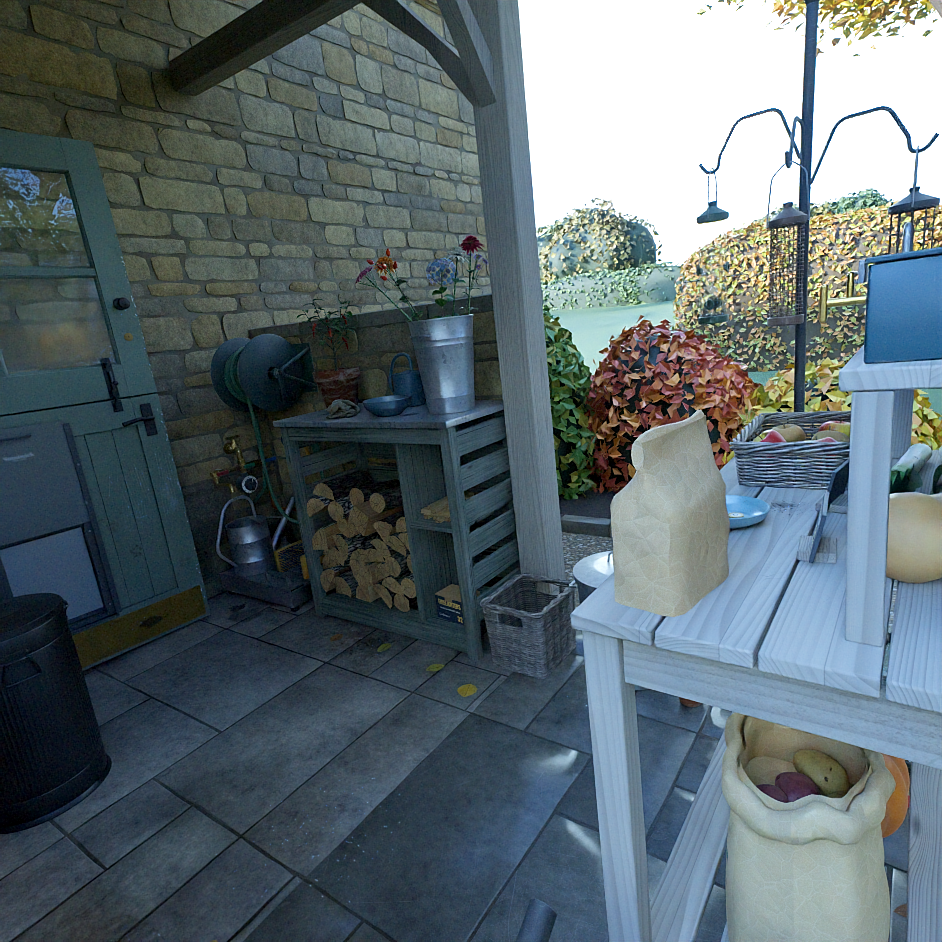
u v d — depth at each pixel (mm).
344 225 3716
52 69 2487
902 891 1264
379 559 2534
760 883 760
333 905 1366
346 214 3713
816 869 717
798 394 1588
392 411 2252
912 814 1043
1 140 2206
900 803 951
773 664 595
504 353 2181
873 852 735
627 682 726
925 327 530
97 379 2466
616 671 715
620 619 693
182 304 2939
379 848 1494
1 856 1638
